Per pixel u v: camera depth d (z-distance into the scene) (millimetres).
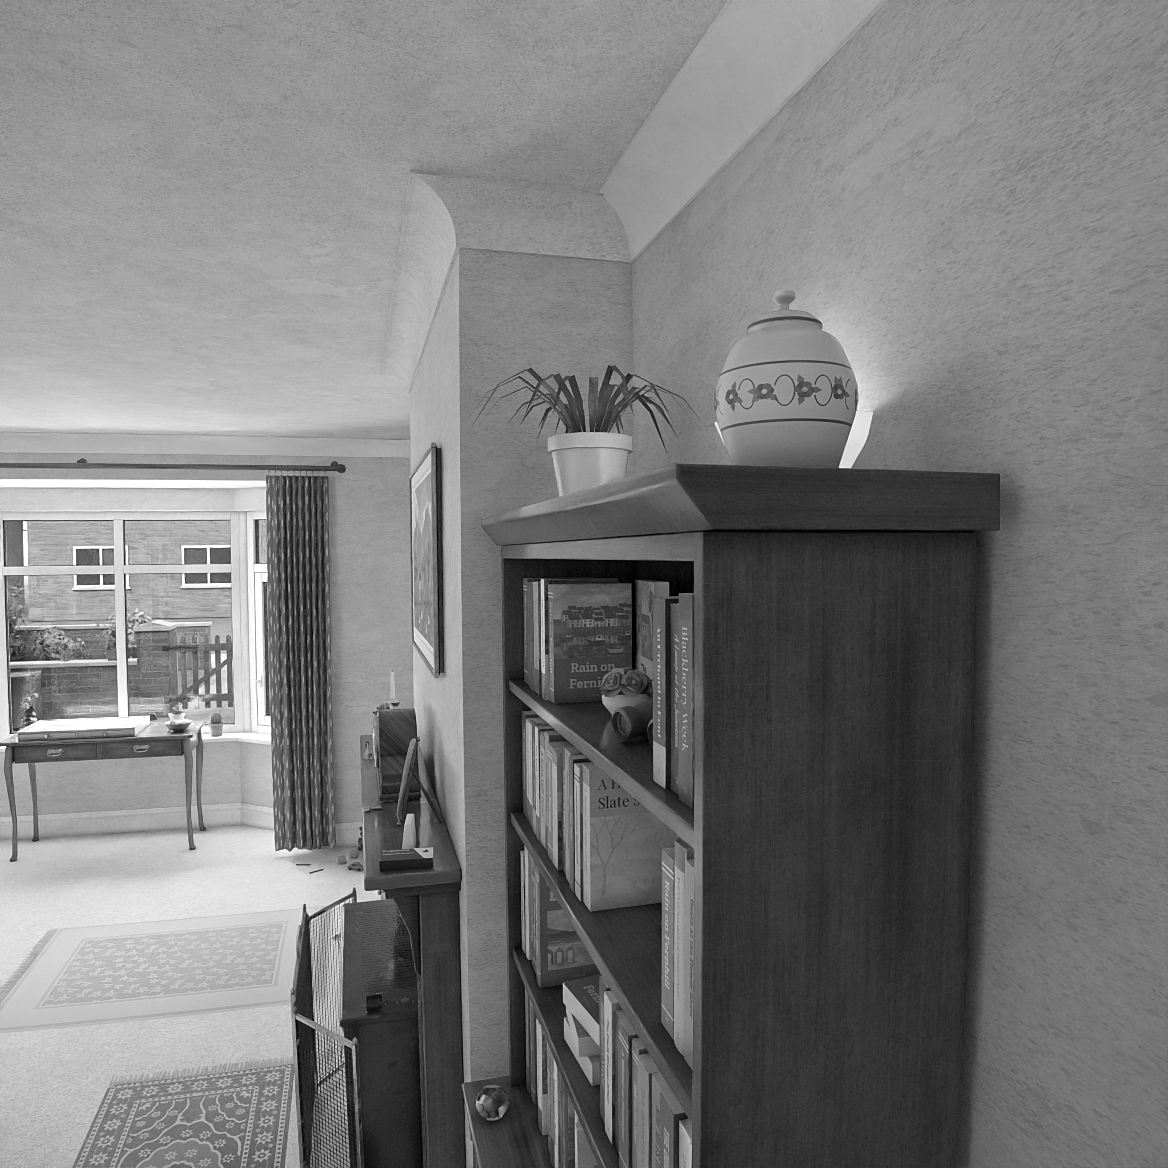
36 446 4472
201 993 3227
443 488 1912
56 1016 3013
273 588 4767
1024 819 700
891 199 863
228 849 4903
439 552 1949
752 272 1177
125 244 1775
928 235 808
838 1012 699
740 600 663
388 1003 2026
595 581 1344
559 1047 1232
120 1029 2956
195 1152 2314
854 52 916
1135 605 593
